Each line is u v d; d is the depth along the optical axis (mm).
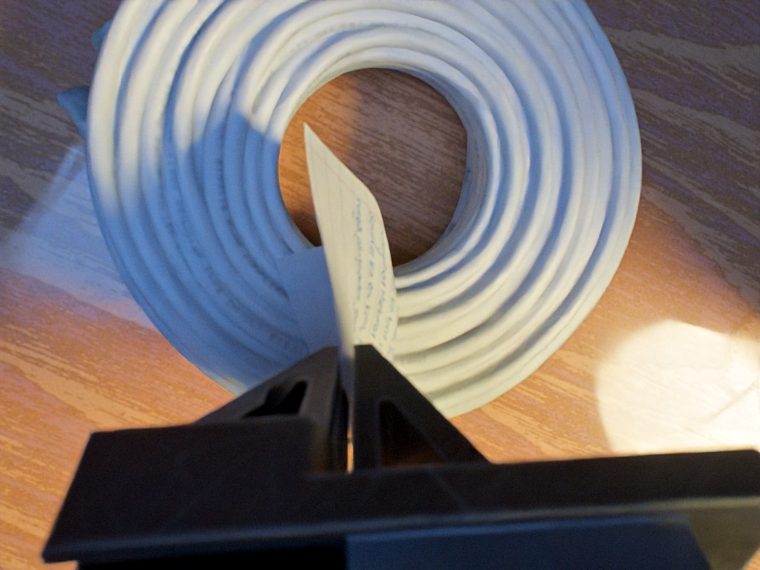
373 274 152
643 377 245
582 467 71
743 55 241
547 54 171
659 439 248
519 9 171
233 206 166
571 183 176
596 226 181
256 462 74
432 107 226
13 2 205
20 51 207
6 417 214
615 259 183
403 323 173
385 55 176
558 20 174
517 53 174
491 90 173
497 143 177
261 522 68
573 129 174
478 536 67
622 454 72
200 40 159
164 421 221
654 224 241
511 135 174
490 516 67
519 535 67
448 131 228
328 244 126
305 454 74
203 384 222
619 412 245
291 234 173
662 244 242
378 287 153
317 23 168
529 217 176
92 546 67
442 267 176
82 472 74
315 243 224
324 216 131
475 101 177
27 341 213
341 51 169
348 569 65
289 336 170
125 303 217
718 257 246
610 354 243
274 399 104
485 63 174
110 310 216
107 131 157
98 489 72
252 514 68
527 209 177
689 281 245
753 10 240
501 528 68
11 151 208
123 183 159
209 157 164
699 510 67
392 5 167
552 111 176
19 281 212
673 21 236
